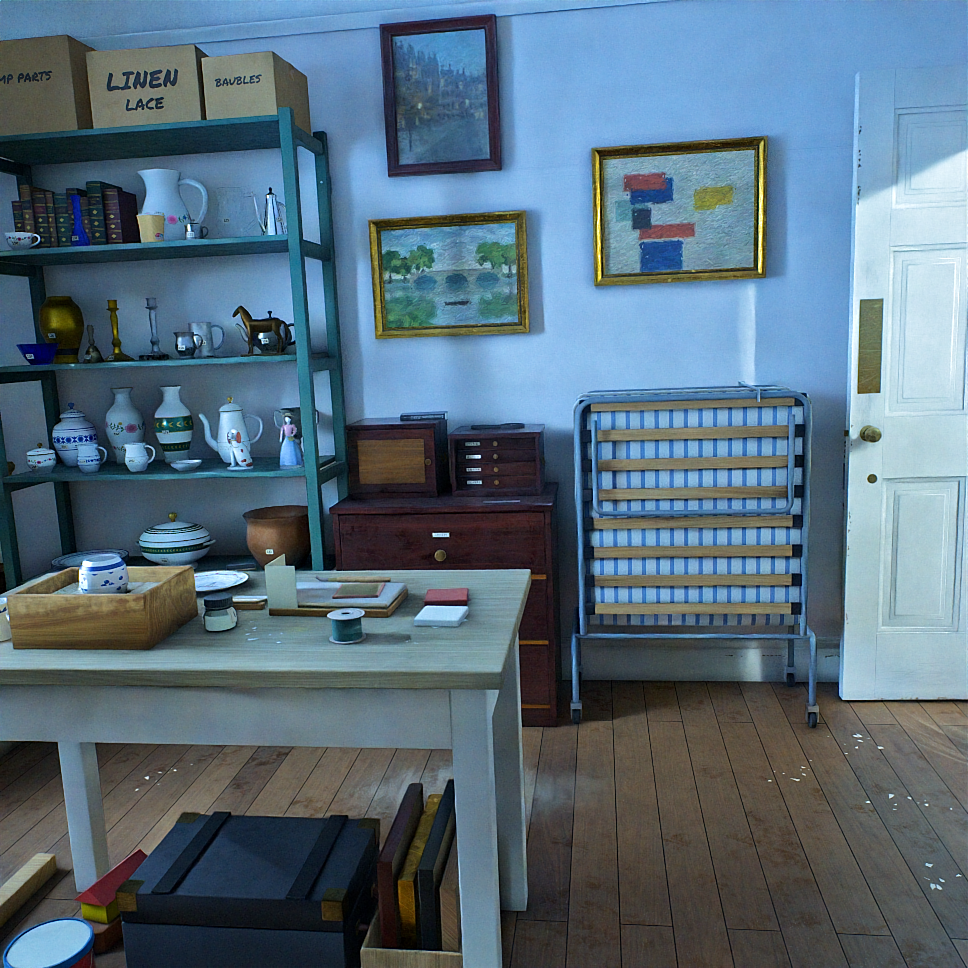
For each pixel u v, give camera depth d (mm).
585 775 2683
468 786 1483
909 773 2615
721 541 2894
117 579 1658
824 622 3285
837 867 2180
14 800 2678
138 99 2897
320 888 1780
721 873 2176
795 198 3051
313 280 3308
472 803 1487
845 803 2467
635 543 2931
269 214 2997
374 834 1990
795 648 3300
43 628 1603
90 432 3364
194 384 3435
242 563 3260
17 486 3239
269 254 3313
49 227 3165
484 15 3038
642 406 2837
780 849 2265
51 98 2933
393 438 3047
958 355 2896
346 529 2992
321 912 1745
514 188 3162
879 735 2861
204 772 2804
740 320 3142
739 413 2819
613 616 3032
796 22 2959
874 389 2924
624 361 3216
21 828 2519
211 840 1970
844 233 3051
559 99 3093
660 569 2935
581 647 3403
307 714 1503
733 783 2600
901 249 2852
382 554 2991
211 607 1658
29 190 3146
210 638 1633
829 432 3168
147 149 3147
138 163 3317
